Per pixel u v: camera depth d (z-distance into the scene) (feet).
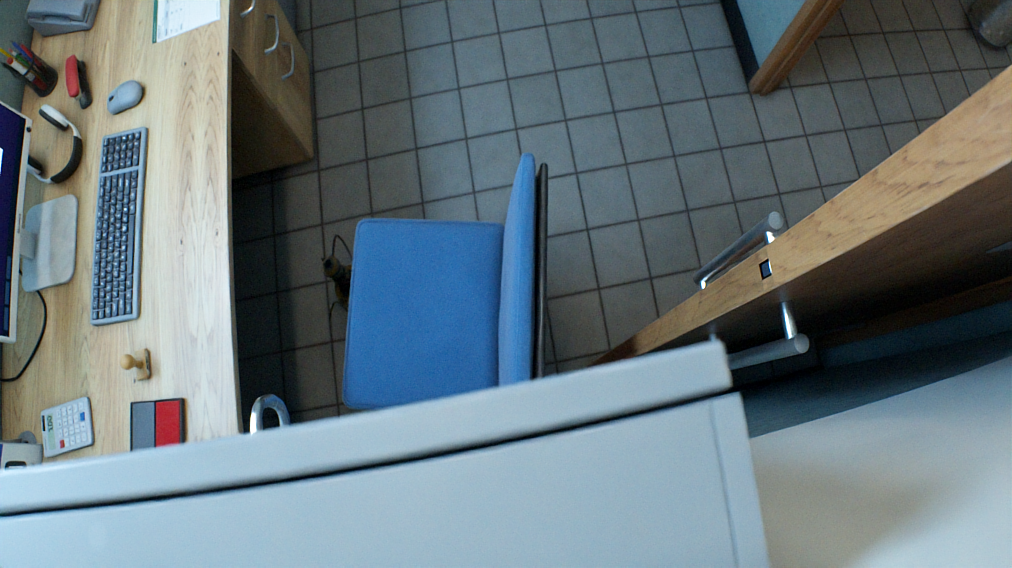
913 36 6.596
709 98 6.438
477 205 6.240
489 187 6.279
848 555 0.604
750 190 6.190
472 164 6.341
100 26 4.123
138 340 3.559
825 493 0.907
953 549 0.508
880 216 1.103
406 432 0.576
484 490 0.559
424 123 6.465
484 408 0.579
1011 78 0.701
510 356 3.087
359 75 6.628
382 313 4.469
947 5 6.707
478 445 1.866
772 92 6.441
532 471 0.561
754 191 6.186
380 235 4.624
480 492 0.559
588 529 0.548
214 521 0.558
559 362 5.867
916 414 1.373
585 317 5.953
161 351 3.539
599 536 0.546
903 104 6.384
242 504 0.561
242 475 0.571
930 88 6.428
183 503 0.562
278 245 6.220
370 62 6.661
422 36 6.712
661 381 0.579
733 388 5.751
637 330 5.909
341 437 0.577
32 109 3.992
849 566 0.571
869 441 1.227
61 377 3.521
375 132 6.463
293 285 6.120
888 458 1.005
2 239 3.143
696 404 0.571
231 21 4.115
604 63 6.563
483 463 0.564
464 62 6.616
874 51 6.548
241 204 6.339
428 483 0.562
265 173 6.408
